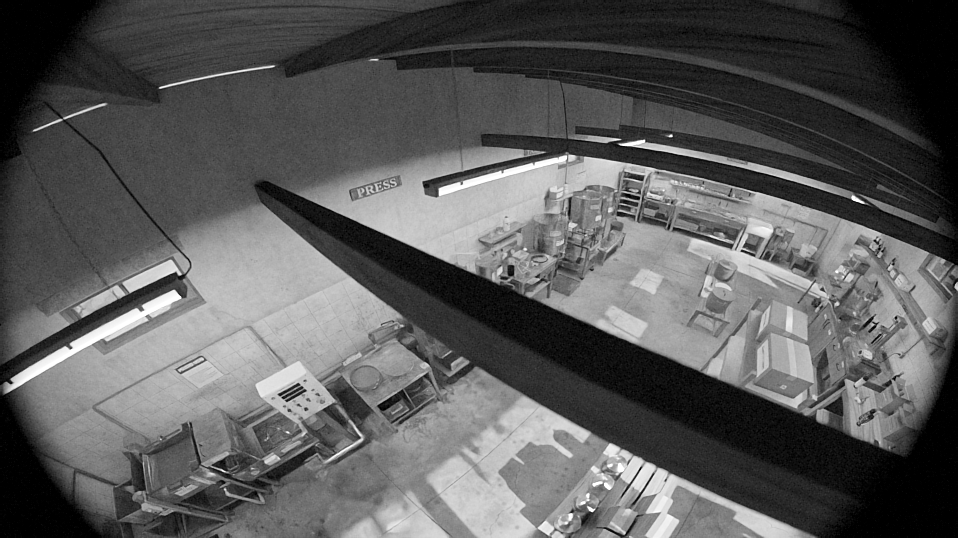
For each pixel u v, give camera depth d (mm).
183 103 1097
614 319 3925
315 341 2575
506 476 2146
